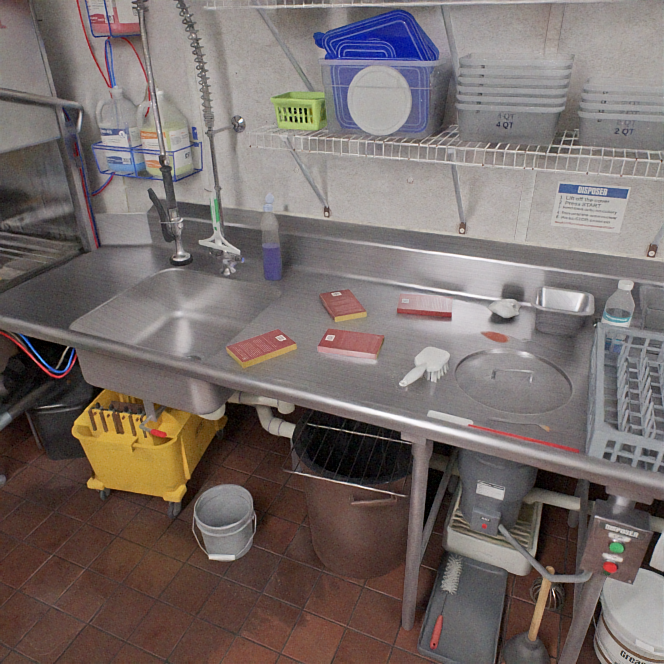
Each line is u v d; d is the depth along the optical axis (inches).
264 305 83.86
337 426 82.79
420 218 77.14
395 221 78.81
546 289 70.09
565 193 68.09
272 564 80.58
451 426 49.82
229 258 83.90
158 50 80.98
